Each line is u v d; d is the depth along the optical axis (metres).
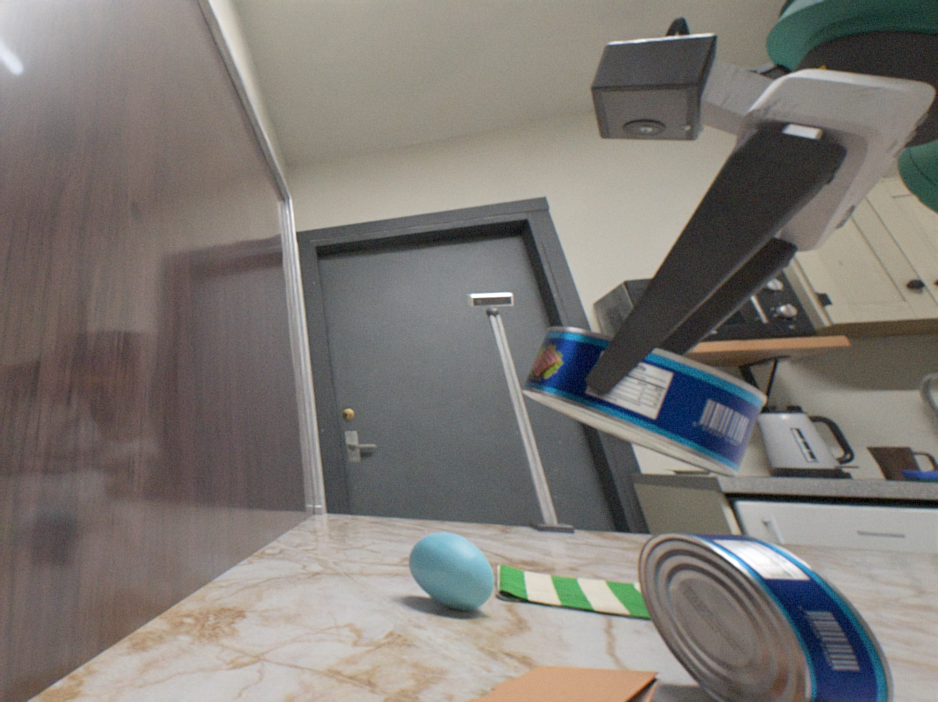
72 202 0.372
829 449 1.665
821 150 0.193
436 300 2.680
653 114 0.291
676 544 0.293
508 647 0.346
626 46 0.286
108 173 0.435
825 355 1.922
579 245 2.388
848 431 1.823
